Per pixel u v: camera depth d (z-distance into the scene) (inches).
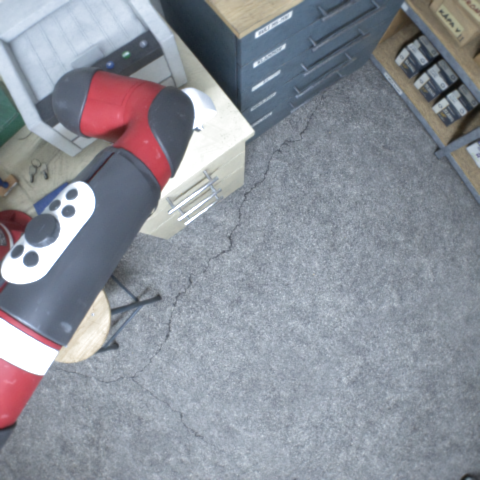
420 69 57.62
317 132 64.16
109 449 60.22
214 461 59.95
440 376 60.64
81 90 15.42
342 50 42.79
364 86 64.78
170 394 60.95
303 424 60.33
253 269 62.46
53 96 15.98
